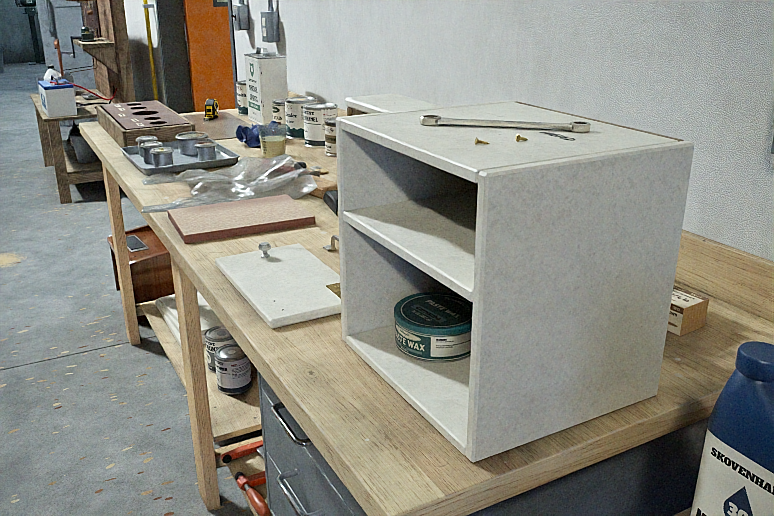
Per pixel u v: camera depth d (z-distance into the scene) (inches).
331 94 98.19
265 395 50.46
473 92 69.62
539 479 32.39
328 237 59.19
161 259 120.94
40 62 492.34
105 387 103.30
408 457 32.21
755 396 22.28
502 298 29.40
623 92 53.22
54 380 105.05
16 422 95.07
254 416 84.70
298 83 107.76
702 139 47.94
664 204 32.38
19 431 93.18
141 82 214.88
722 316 45.36
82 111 187.54
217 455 79.06
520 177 27.84
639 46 51.16
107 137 96.13
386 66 83.59
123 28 180.62
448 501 29.95
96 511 79.23
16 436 92.16
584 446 33.22
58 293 133.94
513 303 29.79
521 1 61.26
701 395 36.83
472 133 33.91
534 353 31.35
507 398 31.43
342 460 32.30
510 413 31.83
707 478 24.02
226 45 189.08
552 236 29.65
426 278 43.46
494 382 30.72
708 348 41.48
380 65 84.80
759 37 43.09
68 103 180.74
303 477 45.95
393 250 34.74
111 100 191.95
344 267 40.49
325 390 37.43
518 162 28.68
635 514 47.54
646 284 33.53
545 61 59.99
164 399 100.40
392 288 42.48
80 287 136.52
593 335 32.86
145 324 122.01
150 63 186.98
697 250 48.55
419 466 31.61
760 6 42.68
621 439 34.45
